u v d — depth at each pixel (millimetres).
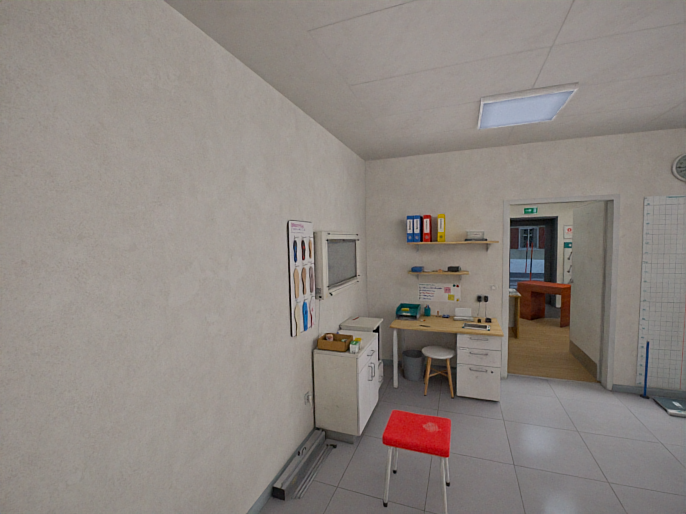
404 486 2082
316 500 1983
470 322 3471
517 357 4293
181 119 1384
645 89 2135
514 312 5338
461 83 2053
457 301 3785
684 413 2725
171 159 1338
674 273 3020
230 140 1686
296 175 2375
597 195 3210
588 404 3024
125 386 1149
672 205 2991
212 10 1355
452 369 3851
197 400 1474
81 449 1006
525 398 3187
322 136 2822
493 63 1815
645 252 3095
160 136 1286
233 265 1715
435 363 3939
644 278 3111
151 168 1249
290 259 2264
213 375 1573
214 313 1581
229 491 1675
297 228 2360
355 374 2478
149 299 1244
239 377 1761
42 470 904
